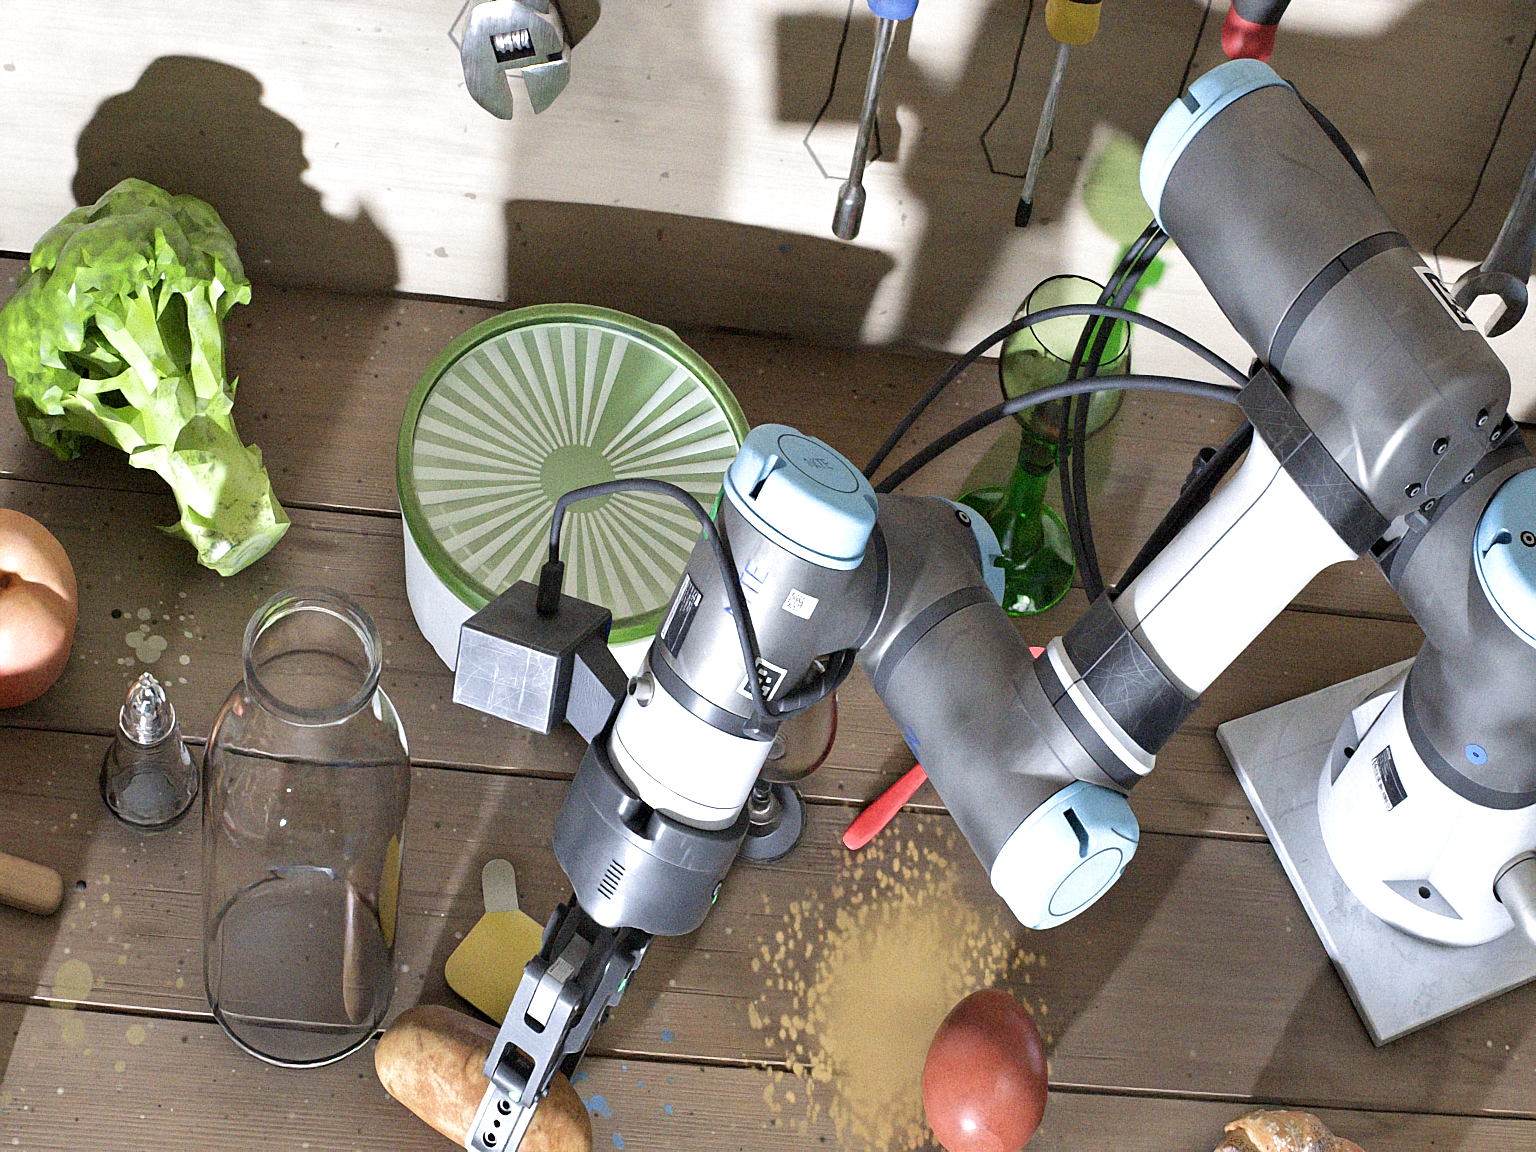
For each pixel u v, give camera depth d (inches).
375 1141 50.27
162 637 55.25
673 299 61.25
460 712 55.47
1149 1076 53.60
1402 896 55.28
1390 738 54.97
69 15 55.19
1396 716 54.96
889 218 59.63
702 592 45.45
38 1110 49.45
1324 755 57.94
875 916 54.53
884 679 47.44
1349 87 57.11
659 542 54.95
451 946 52.66
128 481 57.13
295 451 58.23
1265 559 44.67
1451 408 43.23
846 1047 52.83
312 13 55.35
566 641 46.75
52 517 56.34
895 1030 53.19
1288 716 58.33
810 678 47.89
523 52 54.14
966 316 61.75
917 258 60.48
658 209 59.34
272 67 56.32
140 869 52.41
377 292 64.65
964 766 46.14
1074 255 60.47
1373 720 56.47
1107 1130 52.82
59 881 51.51
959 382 62.22
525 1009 46.28
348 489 57.93
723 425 56.66
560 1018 46.08
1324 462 44.01
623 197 59.08
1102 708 45.30
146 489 57.15
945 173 58.73
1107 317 51.06
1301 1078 54.11
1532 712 51.75
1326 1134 52.25
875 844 55.41
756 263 60.52
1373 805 55.26
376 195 58.89
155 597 55.72
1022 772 45.61
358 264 60.32
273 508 54.82
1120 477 61.51
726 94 57.10
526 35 53.72
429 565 53.82
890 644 47.20
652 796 46.28
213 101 56.92
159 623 55.41
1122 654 45.20
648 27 55.81
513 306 65.06
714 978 53.22
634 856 46.37
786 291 61.13
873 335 62.14
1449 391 43.12
